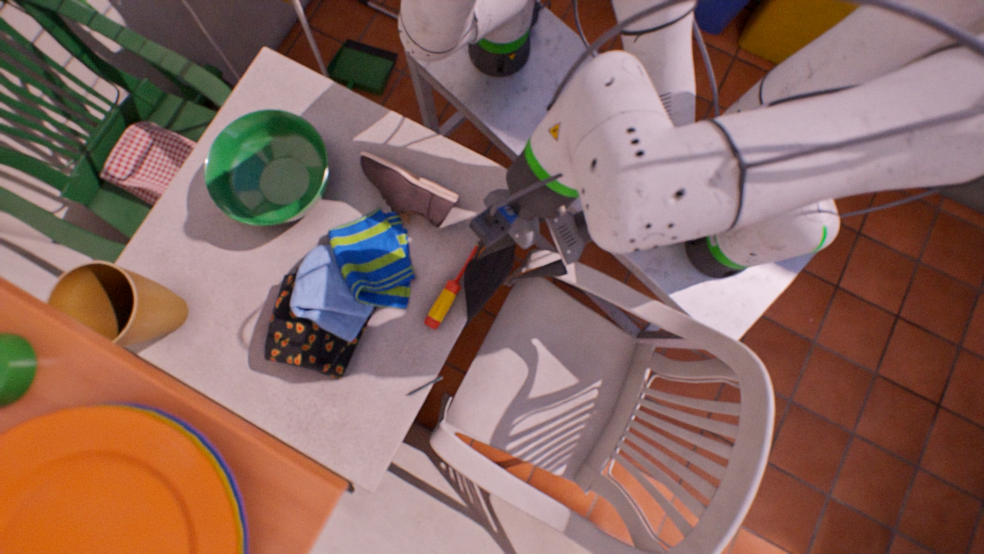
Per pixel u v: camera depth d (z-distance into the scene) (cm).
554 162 43.9
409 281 75.5
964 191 146.1
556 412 102.1
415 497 86.1
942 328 144.4
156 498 27.1
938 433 139.0
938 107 27.2
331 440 71.3
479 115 90.5
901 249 149.0
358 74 161.3
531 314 105.7
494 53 85.9
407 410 72.0
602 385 102.7
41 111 104.5
